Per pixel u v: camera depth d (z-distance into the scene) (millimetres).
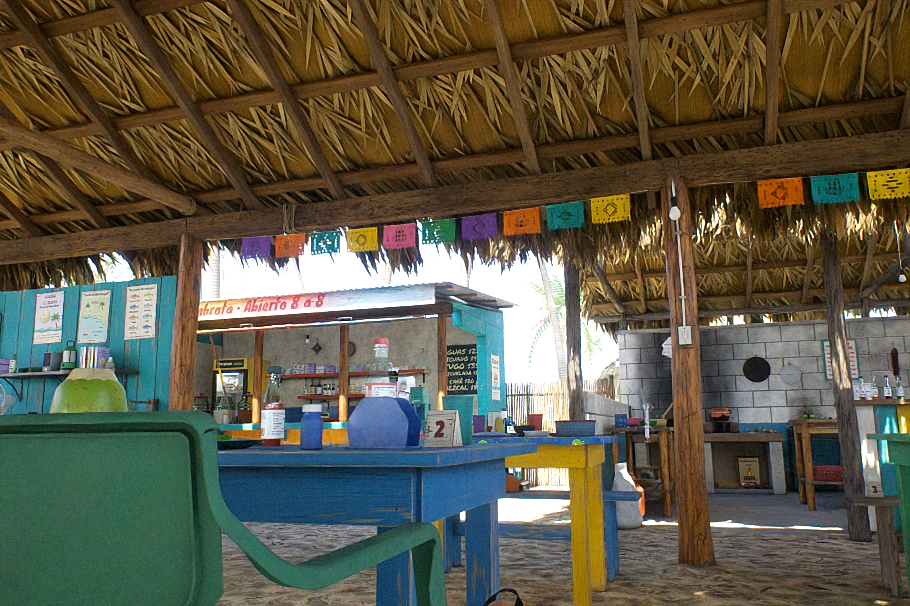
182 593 706
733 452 9239
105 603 734
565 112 4548
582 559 3063
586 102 4485
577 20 4059
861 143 4118
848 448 5100
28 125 5353
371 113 4763
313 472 1305
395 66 4421
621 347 10000
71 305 5814
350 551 882
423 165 4839
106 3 4405
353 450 1270
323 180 5225
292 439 8268
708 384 9558
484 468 1623
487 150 4841
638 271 9500
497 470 1725
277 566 736
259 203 5493
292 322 8499
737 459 8959
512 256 5656
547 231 5117
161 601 713
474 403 10185
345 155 5127
